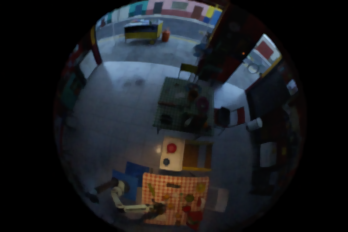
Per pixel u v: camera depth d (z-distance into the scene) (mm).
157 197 856
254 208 1442
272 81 1596
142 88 2114
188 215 765
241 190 1705
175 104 1265
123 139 1667
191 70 1644
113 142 1596
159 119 1181
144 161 1621
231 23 885
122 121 1775
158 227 1068
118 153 1553
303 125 1192
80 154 1250
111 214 892
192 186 978
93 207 696
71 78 1015
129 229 777
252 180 1844
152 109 1991
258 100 2200
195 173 1720
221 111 1767
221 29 1173
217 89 2562
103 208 892
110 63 2213
